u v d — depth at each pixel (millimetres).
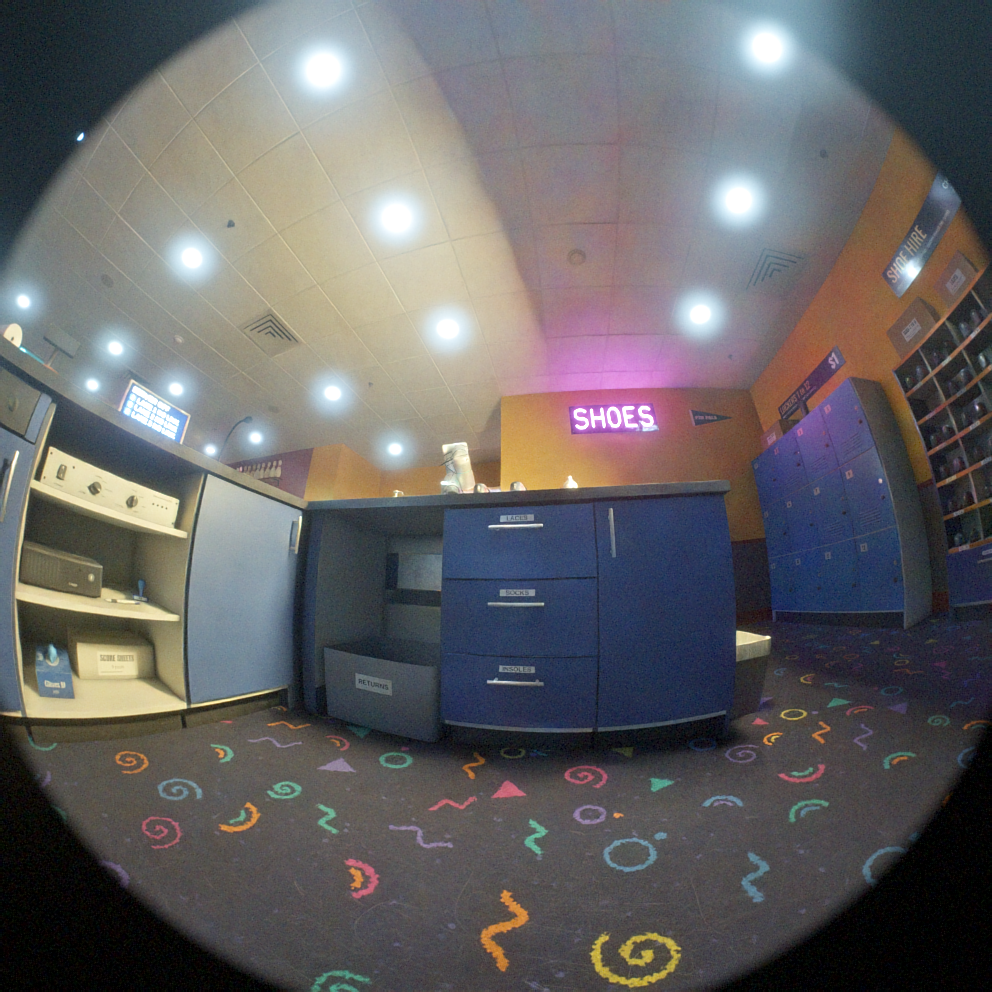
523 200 1530
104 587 509
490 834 422
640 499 960
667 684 768
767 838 208
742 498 2923
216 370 2848
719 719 726
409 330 2752
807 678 860
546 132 1044
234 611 778
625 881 240
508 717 830
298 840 289
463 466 1868
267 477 5182
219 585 738
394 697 946
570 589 922
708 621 798
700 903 132
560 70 636
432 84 725
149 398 784
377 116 872
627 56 469
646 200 1401
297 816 362
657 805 452
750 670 821
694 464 3158
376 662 996
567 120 951
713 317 2308
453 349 3058
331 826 367
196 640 607
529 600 935
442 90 770
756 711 766
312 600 1095
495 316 2617
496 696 859
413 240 1817
